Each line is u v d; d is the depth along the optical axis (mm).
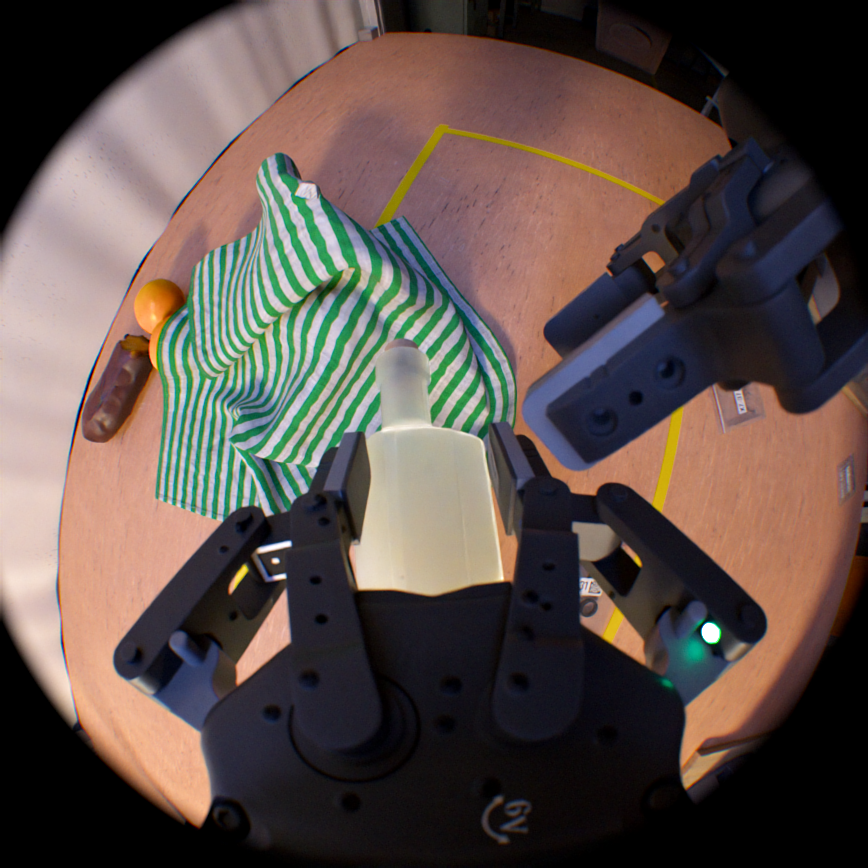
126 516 306
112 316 347
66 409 311
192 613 54
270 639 279
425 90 388
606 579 79
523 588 55
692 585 51
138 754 241
